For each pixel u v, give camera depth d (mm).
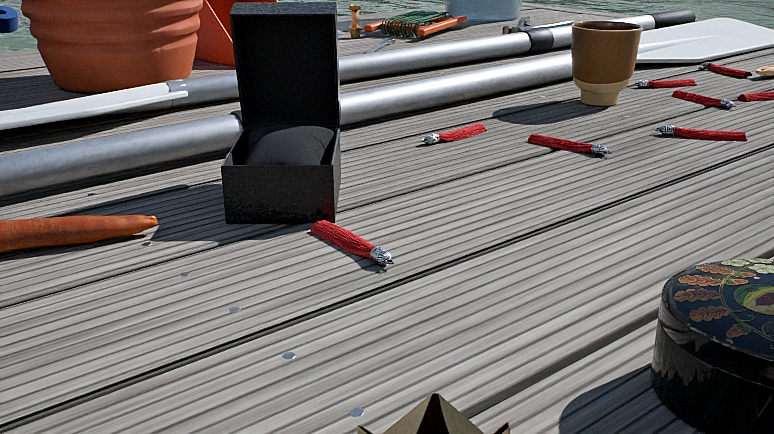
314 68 647
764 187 648
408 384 383
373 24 1387
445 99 894
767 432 325
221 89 915
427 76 1069
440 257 521
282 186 566
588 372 393
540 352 410
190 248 537
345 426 352
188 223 579
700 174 698
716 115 868
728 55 1190
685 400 350
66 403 374
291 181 564
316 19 622
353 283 485
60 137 792
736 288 356
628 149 749
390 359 404
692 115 868
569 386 381
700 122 841
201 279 491
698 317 340
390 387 381
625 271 500
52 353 410
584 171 688
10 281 490
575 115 872
